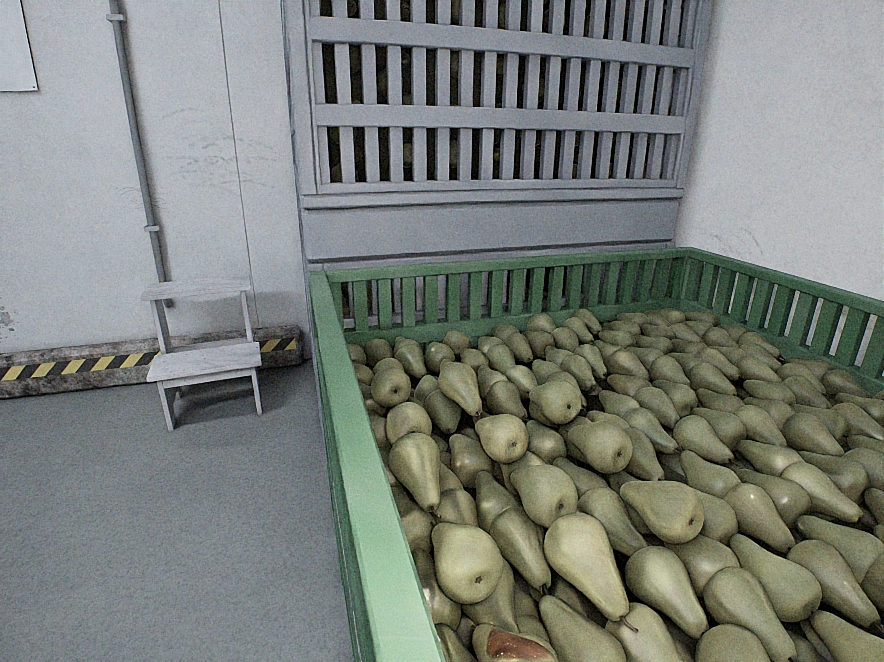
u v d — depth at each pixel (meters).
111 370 2.080
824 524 0.524
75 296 2.015
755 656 0.371
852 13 0.859
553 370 0.874
